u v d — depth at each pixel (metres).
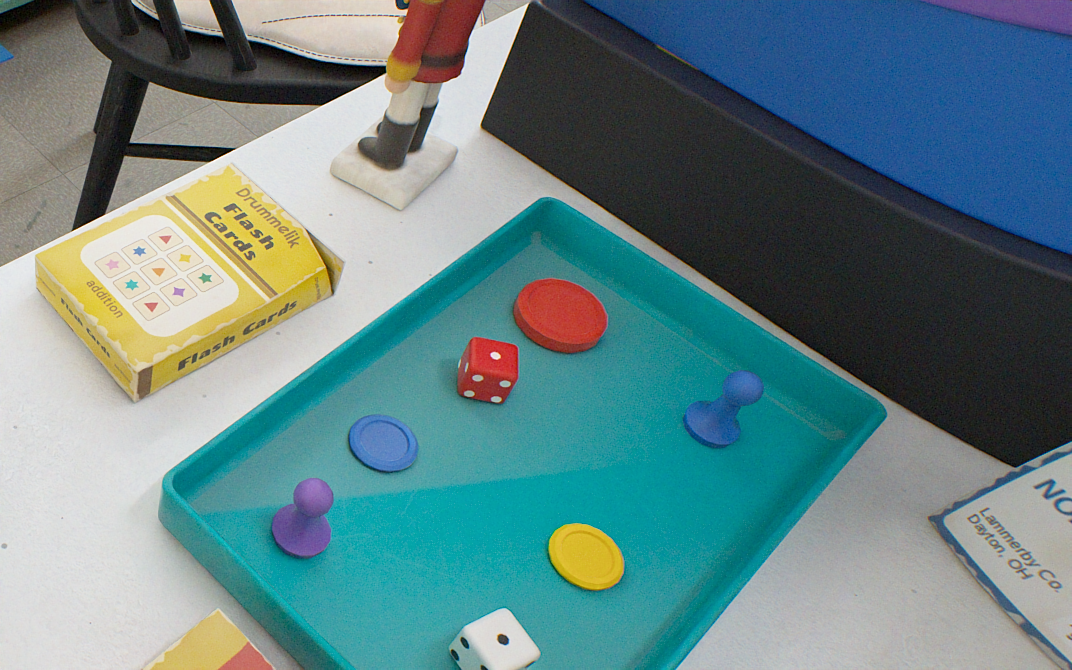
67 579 0.295
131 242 0.356
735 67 0.343
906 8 0.297
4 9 1.628
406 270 0.376
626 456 0.321
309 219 0.393
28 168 1.518
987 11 0.283
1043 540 0.283
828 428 0.328
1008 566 0.291
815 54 0.320
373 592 0.290
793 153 0.328
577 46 0.374
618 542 0.301
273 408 0.313
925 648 0.286
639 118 0.367
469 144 0.423
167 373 0.332
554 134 0.400
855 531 0.309
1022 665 0.285
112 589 0.293
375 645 0.280
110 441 0.326
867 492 0.318
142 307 0.337
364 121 0.431
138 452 0.323
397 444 0.320
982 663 0.285
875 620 0.291
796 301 0.351
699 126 0.350
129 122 1.089
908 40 0.300
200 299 0.340
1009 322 0.305
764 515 0.308
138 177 1.509
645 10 0.361
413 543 0.300
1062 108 0.285
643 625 0.285
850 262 0.330
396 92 0.362
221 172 0.381
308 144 0.421
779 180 0.336
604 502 0.310
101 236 0.358
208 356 0.340
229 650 0.262
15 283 0.369
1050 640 0.285
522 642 0.264
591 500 0.310
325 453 0.320
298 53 0.944
